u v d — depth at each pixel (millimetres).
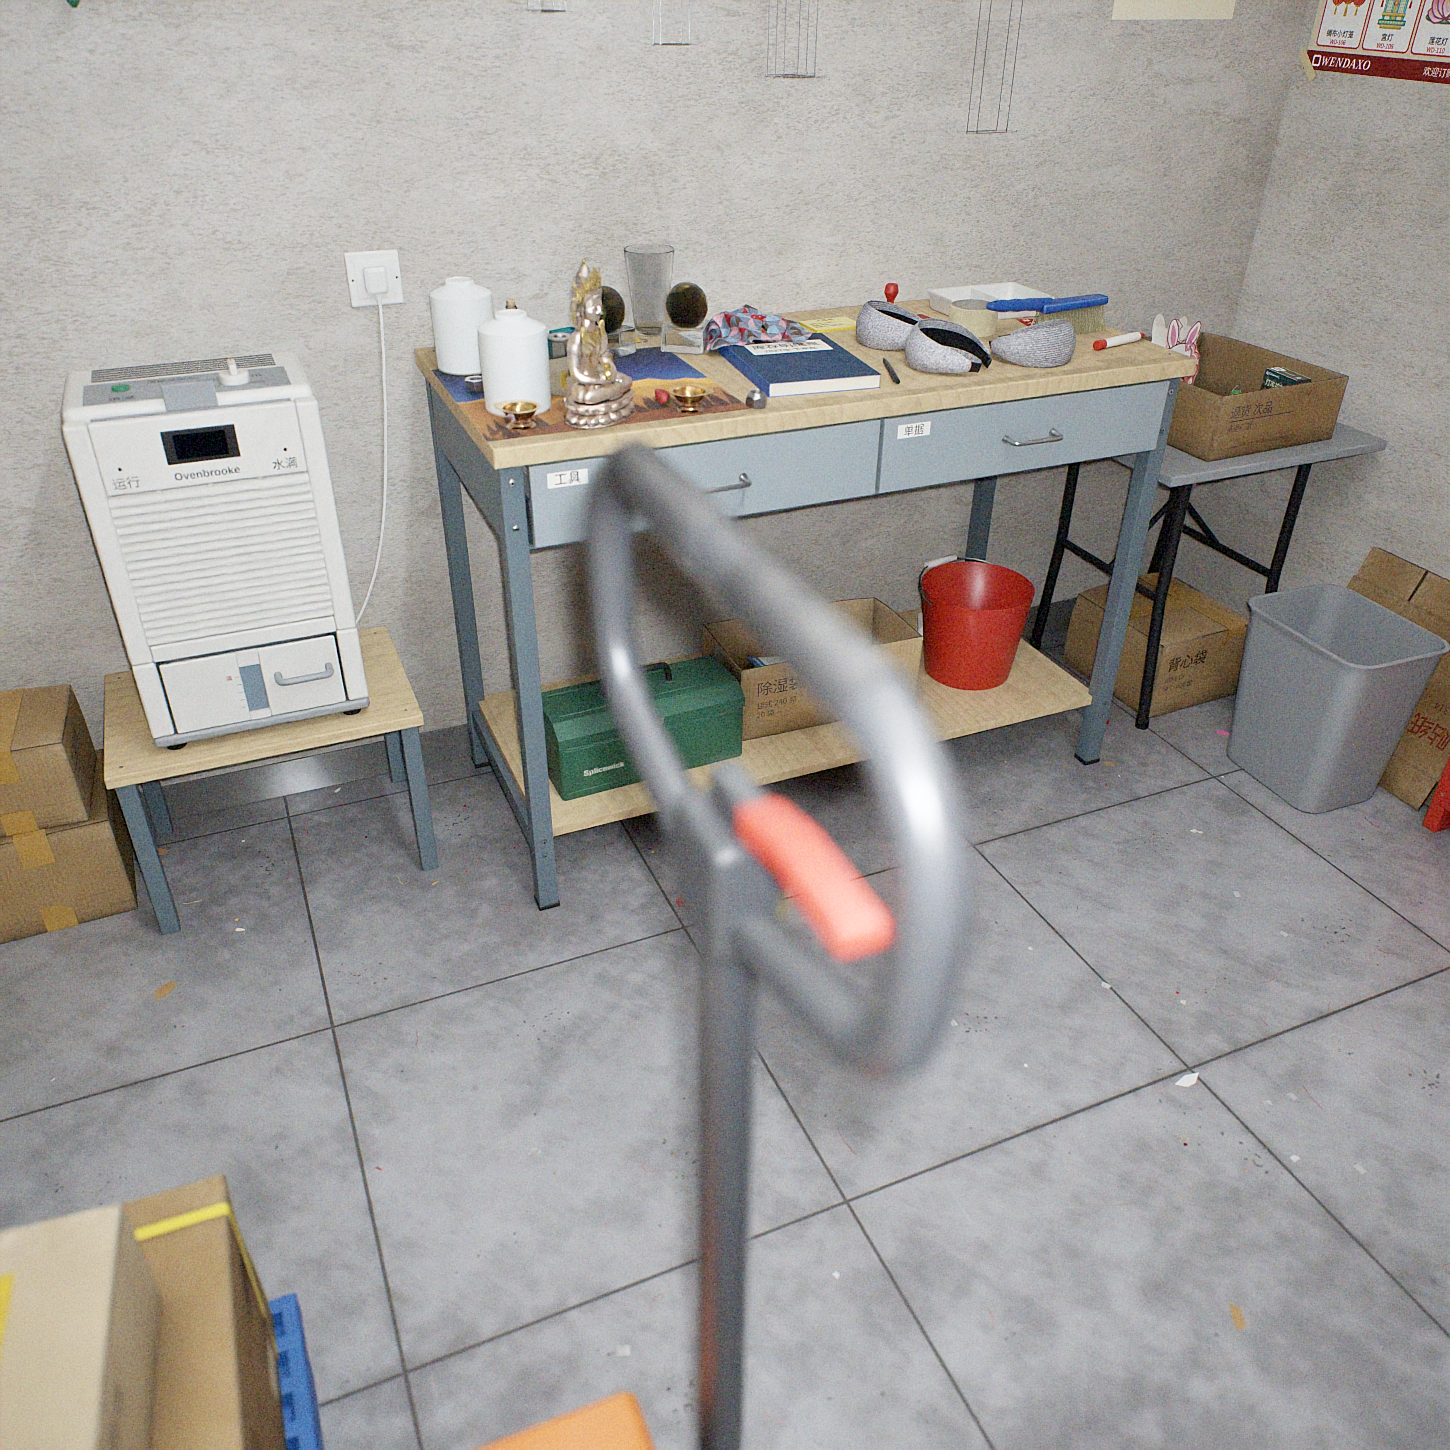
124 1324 959
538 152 2014
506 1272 1547
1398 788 2458
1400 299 2414
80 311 1862
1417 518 2479
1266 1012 1949
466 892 2176
